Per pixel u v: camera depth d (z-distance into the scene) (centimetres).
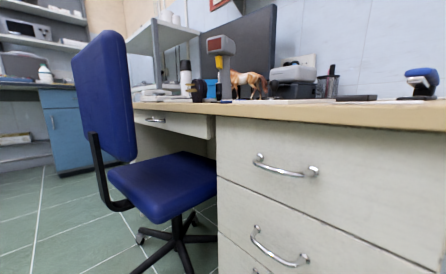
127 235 104.2
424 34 61.2
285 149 34.7
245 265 48.3
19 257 92.9
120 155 43.0
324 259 32.3
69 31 220.0
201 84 60.0
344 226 29.1
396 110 20.7
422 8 60.8
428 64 61.3
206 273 80.8
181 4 154.9
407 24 63.4
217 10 125.6
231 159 46.2
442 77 59.7
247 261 47.5
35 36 188.7
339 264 30.6
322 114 26.2
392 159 23.8
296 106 28.9
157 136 116.1
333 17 77.7
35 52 206.0
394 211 24.5
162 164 81.8
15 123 203.7
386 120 21.4
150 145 113.9
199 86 59.6
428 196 22.1
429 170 21.7
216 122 48.4
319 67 84.1
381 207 25.4
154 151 116.2
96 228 110.7
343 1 74.7
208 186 62.3
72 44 202.7
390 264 25.8
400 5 64.0
